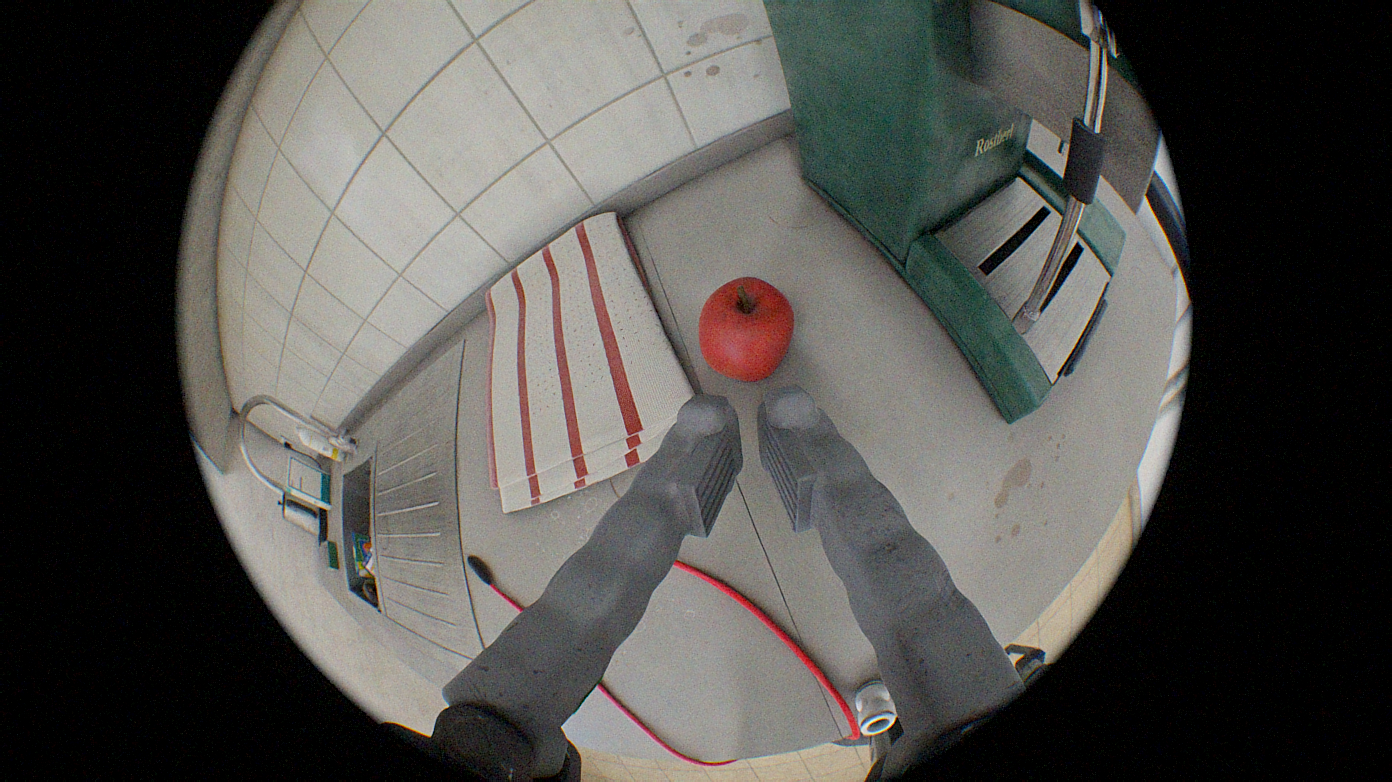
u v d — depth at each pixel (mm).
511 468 235
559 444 232
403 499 294
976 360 150
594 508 215
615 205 388
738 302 200
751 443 203
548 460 227
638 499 75
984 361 139
